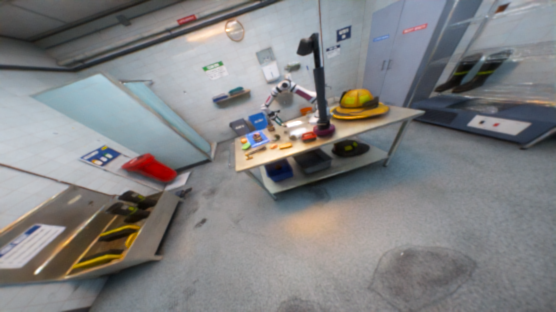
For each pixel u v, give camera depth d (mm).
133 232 1325
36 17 1466
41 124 1465
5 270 924
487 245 836
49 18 1530
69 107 1640
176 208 1906
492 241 844
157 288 1143
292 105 3253
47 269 1057
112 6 1653
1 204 1051
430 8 1351
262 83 2747
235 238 1313
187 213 1767
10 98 1364
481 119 1400
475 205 1014
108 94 1629
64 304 1071
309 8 2100
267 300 903
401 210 1120
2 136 1210
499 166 1192
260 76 2646
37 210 1157
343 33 2425
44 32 1698
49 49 1848
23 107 1412
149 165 1987
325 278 913
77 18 1657
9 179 1134
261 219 1404
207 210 1713
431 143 1609
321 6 2112
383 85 2193
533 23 1159
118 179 1851
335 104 2970
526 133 1204
